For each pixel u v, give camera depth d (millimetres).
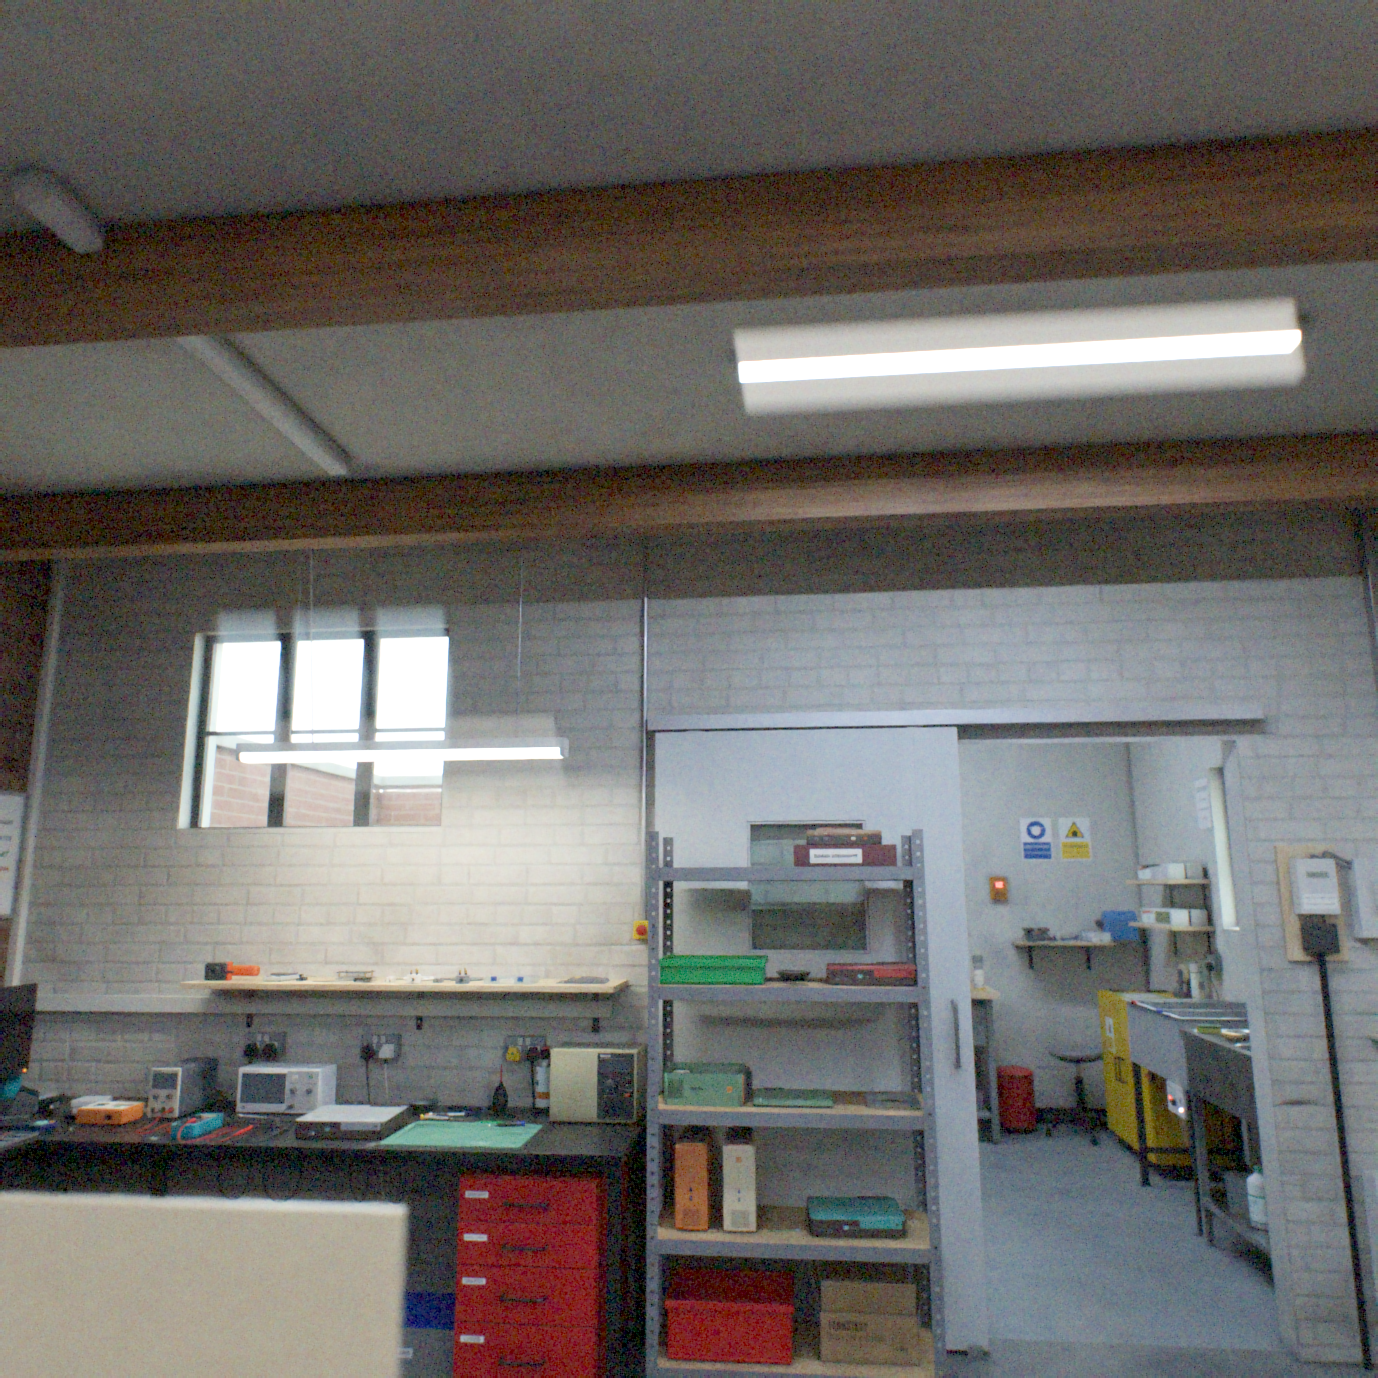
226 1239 1242
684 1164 3379
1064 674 3966
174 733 4328
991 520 3636
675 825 3957
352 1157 3313
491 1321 3157
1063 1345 3583
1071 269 2164
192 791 4363
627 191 2229
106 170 2188
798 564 4166
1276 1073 3630
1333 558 3937
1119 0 1774
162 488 3919
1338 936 3673
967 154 2145
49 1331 1245
